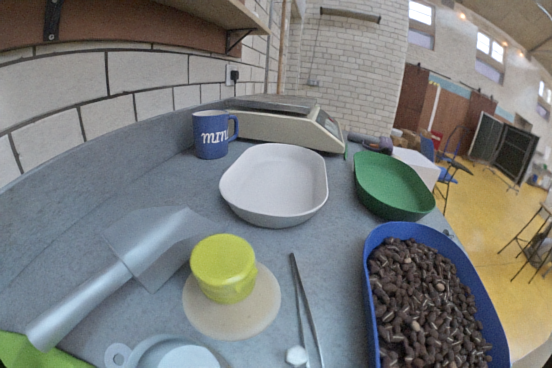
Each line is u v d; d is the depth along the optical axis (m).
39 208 0.108
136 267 0.142
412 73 3.628
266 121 0.445
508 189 2.303
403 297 0.122
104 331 0.075
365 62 2.180
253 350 0.097
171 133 0.363
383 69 2.147
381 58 2.082
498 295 0.566
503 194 2.067
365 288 0.126
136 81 0.281
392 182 0.343
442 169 1.663
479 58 2.649
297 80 2.460
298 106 0.413
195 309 0.106
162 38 0.285
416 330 0.085
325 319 0.122
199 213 0.233
